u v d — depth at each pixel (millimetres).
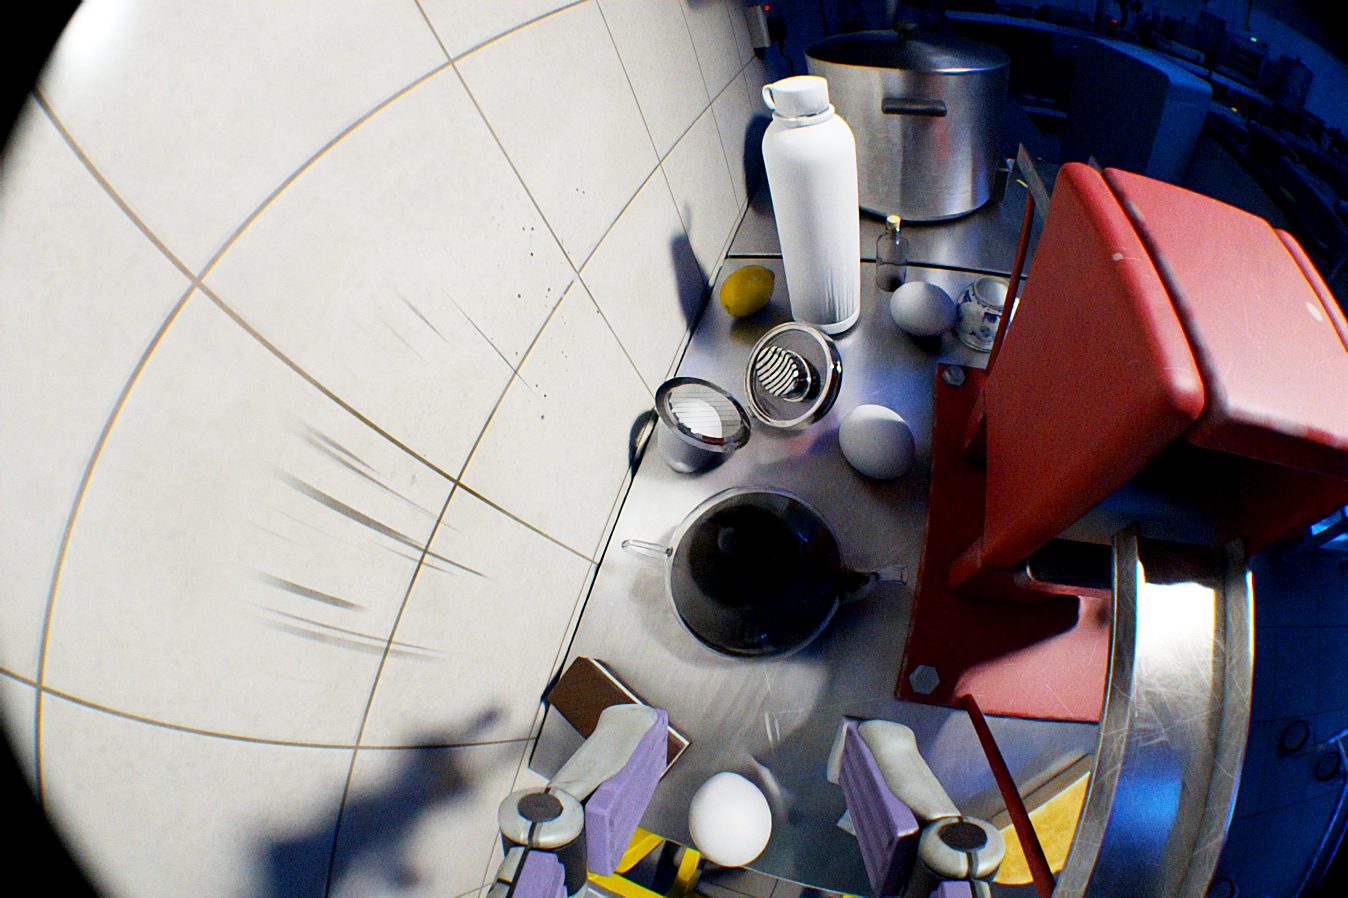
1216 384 75
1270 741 374
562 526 381
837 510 394
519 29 215
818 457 426
